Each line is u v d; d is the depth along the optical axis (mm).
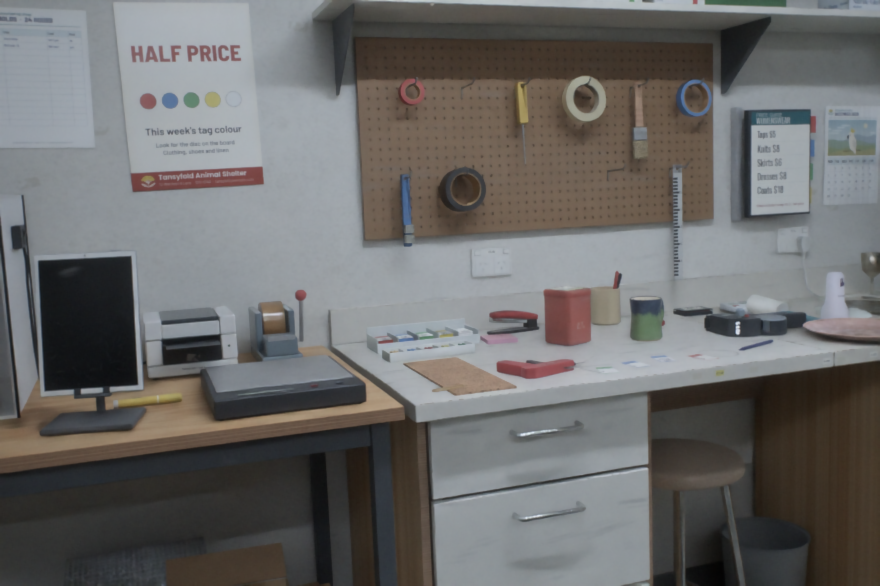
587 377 1732
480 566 1693
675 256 2477
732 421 2677
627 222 2458
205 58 2053
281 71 2117
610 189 2429
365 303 2247
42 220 1973
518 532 1713
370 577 2096
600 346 2048
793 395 2513
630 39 2428
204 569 1957
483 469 1674
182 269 2086
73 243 1999
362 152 2182
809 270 2693
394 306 2253
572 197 2392
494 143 2299
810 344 1970
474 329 2164
